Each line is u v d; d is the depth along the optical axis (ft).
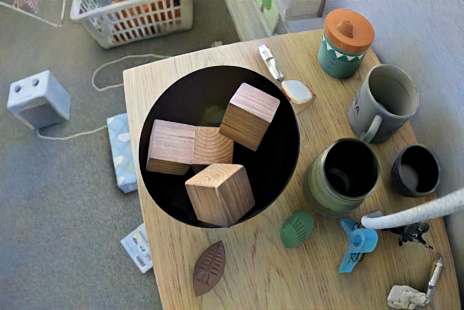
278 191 1.150
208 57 1.667
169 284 1.303
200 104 1.445
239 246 1.347
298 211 1.296
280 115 1.295
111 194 4.099
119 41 4.824
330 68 1.546
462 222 1.224
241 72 1.307
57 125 4.489
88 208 4.046
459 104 1.115
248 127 1.187
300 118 1.528
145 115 1.569
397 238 1.313
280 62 1.639
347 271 1.263
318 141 1.486
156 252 1.351
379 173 1.083
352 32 1.299
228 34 4.870
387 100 1.450
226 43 4.809
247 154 1.435
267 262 1.319
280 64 1.635
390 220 0.780
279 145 1.321
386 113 1.177
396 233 1.227
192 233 1.373
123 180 3.903
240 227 1.374
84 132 4.420
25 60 5.016
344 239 1.331
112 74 4.728
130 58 4.810
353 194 1.336
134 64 4.764
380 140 1.405
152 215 1.406
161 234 1.376
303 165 1.451
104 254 3.839
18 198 4.127
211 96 1.428
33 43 5.148
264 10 3.374
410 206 1.358
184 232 1.376
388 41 1.551
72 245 3.884
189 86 1.388
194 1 5.172
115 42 4.785
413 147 1.272
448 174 1.306
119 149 4.037
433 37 1.155
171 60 1.673
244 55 1.662
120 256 3.827
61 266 3.789
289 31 3.142
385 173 1.419
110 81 4.686
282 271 1.302
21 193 4.152
